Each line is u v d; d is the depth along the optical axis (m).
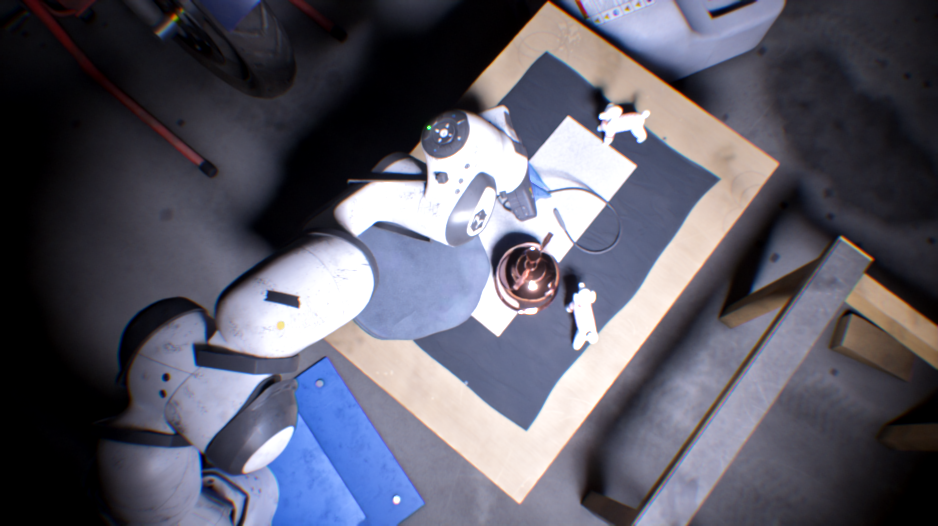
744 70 1.973
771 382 1.165
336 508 1.270
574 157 1.305
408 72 1.974
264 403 0.703
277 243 1.857
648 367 1.775
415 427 1.742
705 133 1.320
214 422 0.692
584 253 1.264
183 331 0.723
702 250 1.266
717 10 1.884
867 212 1.871
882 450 1.724
